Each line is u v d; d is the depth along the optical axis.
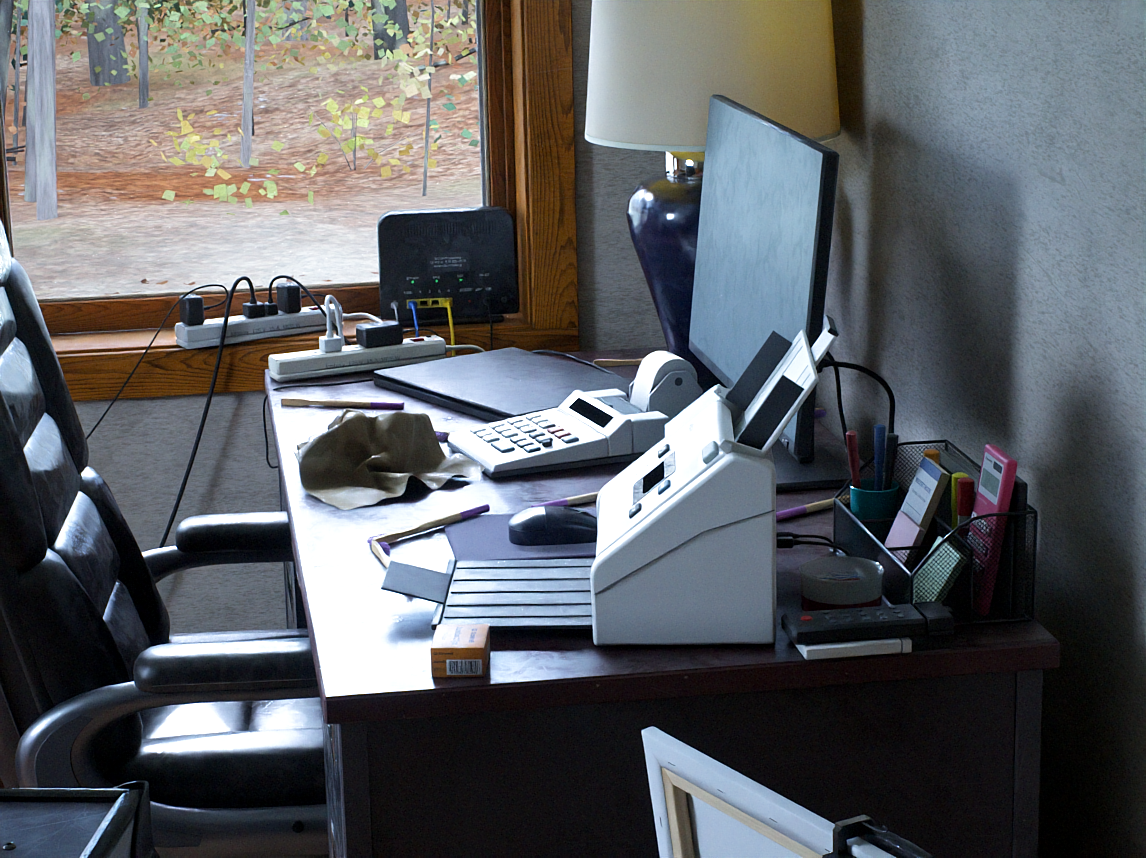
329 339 3.853
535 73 4.008
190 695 2.935
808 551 2.902
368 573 2.858
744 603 2.558
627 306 4.145
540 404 3.556
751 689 2.531
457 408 3.616
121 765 3.016
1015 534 2.619
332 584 2.820
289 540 3.473
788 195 3.006
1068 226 2.791
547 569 2.796
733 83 3.490
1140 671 2.657
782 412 2.546
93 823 1.408
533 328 4.115
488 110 4.170
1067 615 2.873
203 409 4.072
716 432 2.648
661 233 3.626
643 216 3.645
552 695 2.497
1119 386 2.667
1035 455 2.949
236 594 4.156
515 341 4.109
